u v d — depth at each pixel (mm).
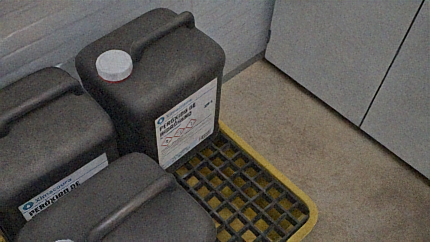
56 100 938
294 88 1841
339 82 1601
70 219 782
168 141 1105
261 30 1790
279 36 1707
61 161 866
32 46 1064
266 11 1721
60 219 781
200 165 1260
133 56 1000
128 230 775
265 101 1792
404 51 1329
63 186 918
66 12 1071
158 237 769
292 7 1573
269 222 1178
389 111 1500
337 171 1611
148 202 808
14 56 1046
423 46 1273
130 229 776
